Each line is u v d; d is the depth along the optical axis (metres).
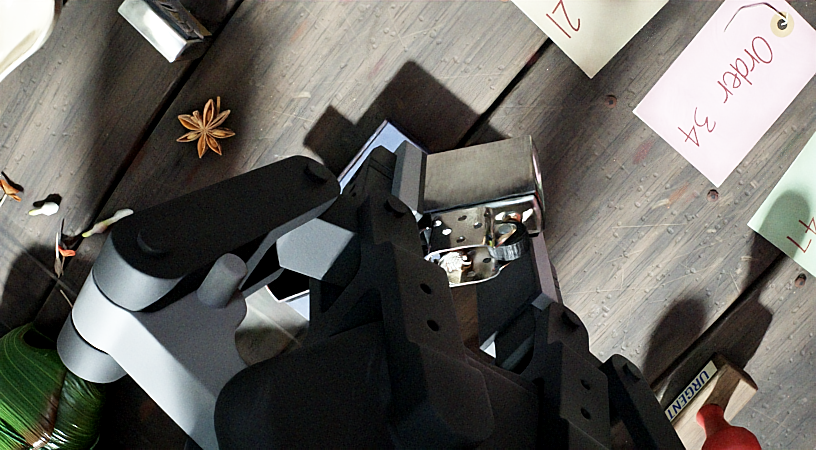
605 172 0.360
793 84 0.338
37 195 0.392
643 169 0.358
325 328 0.133
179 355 0.092
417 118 0.362
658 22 0.339
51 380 0.385
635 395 0.150
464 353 0.112
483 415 0.098
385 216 0.142
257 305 0.397
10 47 0.358
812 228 0.356
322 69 0.359
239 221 0.110
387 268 0.122
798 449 0.393
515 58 0.350
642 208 0.364
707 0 0.334
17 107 0.379
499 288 0.182
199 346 0.096
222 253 0.102
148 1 0.307
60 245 0.399
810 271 0.362
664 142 0.354
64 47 0.368
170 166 0.380
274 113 0.367
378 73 0.358
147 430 0.427
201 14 0.357
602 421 0.122
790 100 0.340
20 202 0.394
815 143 0.345
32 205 0.394
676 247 0.367
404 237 0.140
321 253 0.142
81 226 0.395
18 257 0.404
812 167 0.348
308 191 0.131
